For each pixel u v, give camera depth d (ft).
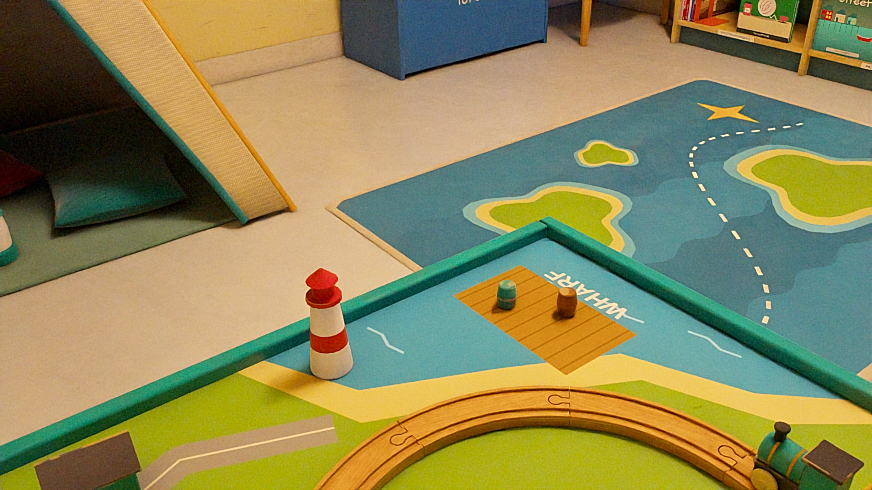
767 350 2.455
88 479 1.898
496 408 2.226
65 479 1.882
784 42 9.444
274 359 2.508
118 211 6.371
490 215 6.468
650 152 7.490
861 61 8.749
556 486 2.023
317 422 2.251
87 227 6.396
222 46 9.506
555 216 6.426
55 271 5.808
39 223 6.478
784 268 5.647
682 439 2.109
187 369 2.393
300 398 2.343
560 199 6.688
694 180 6.939
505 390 2.294
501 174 7.148
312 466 2.104
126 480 1.943
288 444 2.178
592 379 2.384
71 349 5.051
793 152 7.411
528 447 2.145
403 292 2.772
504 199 6.715
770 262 5.723
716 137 7.771
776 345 2.427
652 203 6.579
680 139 7.746
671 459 2.093
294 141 7.993
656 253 5.875
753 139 7.705
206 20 9.260
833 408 2.248
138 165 6.720
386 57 9.679
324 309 2.307
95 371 4.850
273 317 5.304
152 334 5.171
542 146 7.684
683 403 2.282
